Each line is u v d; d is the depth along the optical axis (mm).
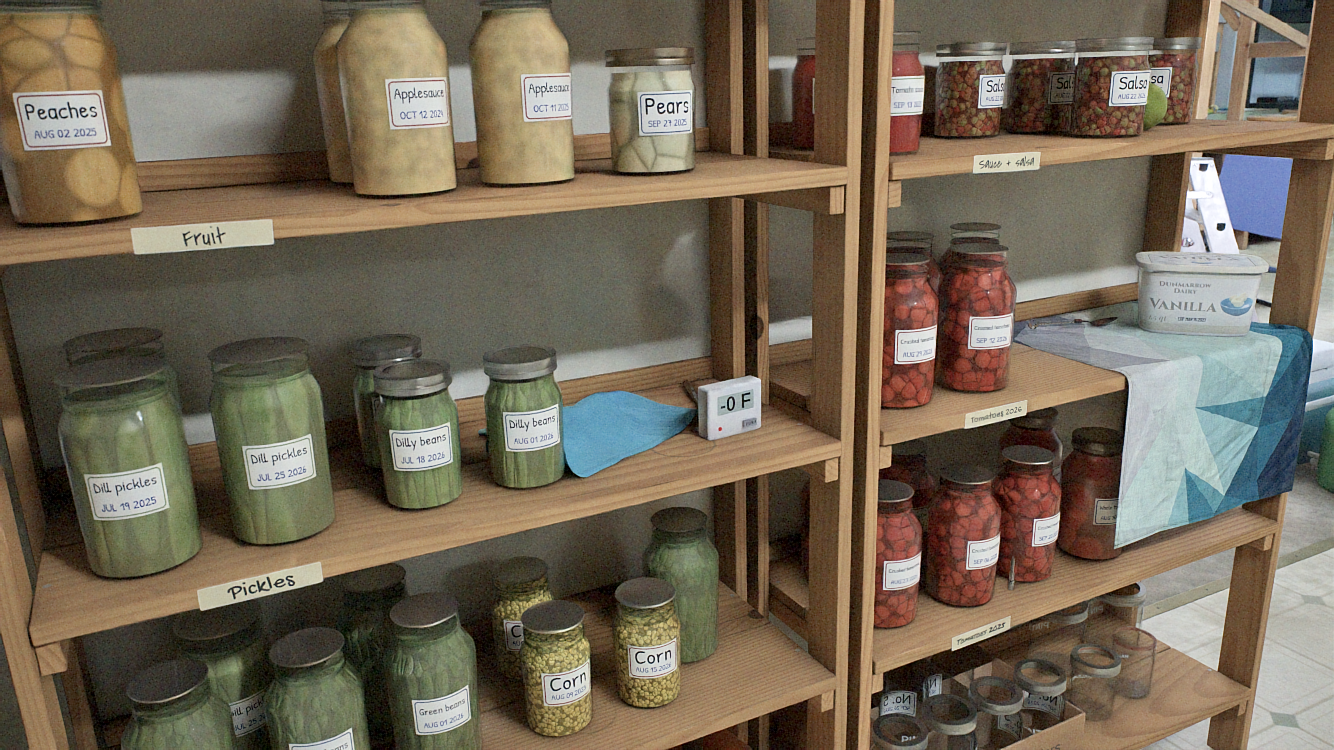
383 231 1135
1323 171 1429
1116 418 1796
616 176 1012
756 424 1160
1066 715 1513
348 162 987
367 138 867
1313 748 1736
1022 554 1395
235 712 1032
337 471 1085
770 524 1495
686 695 1184
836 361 1112
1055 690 1454
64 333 1017
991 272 1232
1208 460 1427
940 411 1208
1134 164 1658
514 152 927
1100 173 1627
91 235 745
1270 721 1809
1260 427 1476
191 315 1066
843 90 1026
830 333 1113
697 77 1264
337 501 1007
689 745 1315
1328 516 2597
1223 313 1463
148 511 847
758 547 1414
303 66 1056
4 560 775
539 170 935
